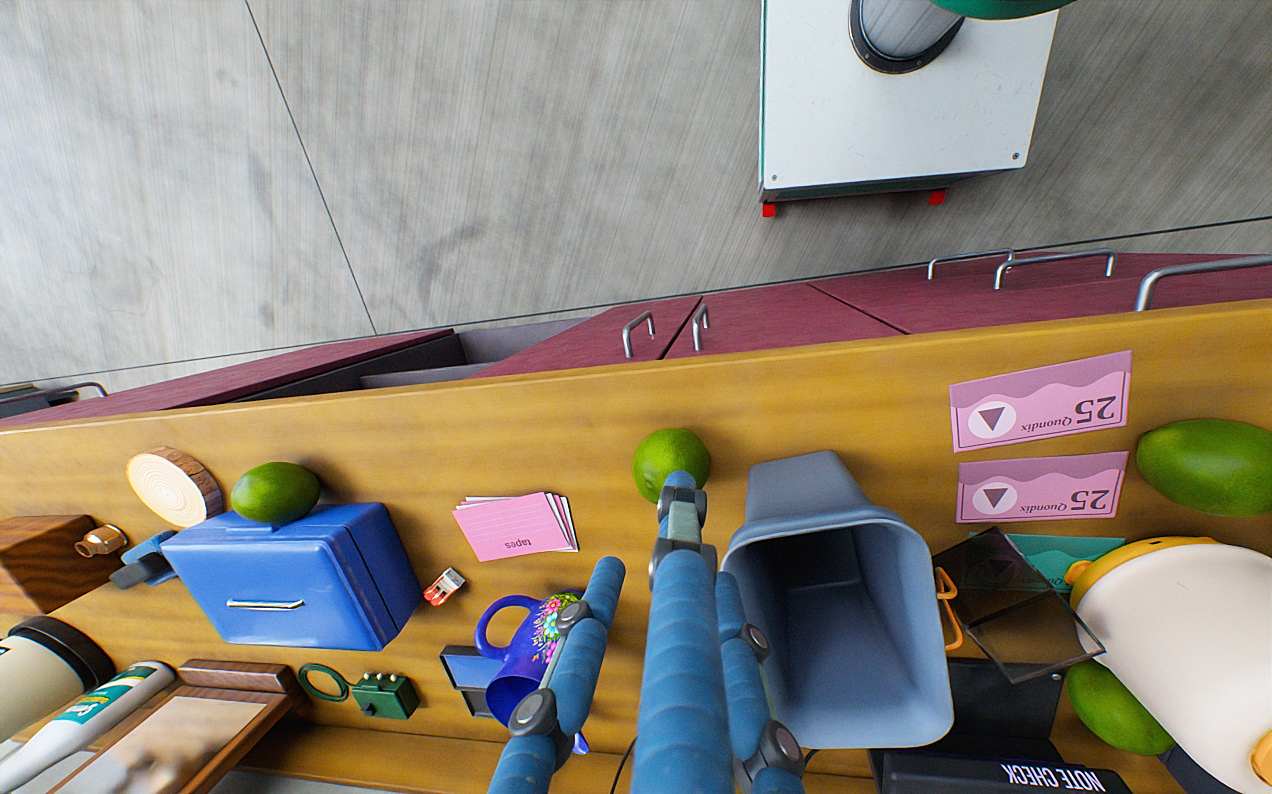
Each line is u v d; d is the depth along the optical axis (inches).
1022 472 14.05
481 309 53.30
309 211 52.23
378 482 18.99
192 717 24.71
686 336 22.91
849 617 15.30
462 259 51.29
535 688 17.81
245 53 46.65
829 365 13.81
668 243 46.75
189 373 65.16
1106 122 37.10
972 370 13.15
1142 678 12.09
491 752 24.55
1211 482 10.89
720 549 17.26
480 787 22.92
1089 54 35.69
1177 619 11.64
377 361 39.02
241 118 49.37
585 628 6.02
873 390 13.87
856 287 32.24
